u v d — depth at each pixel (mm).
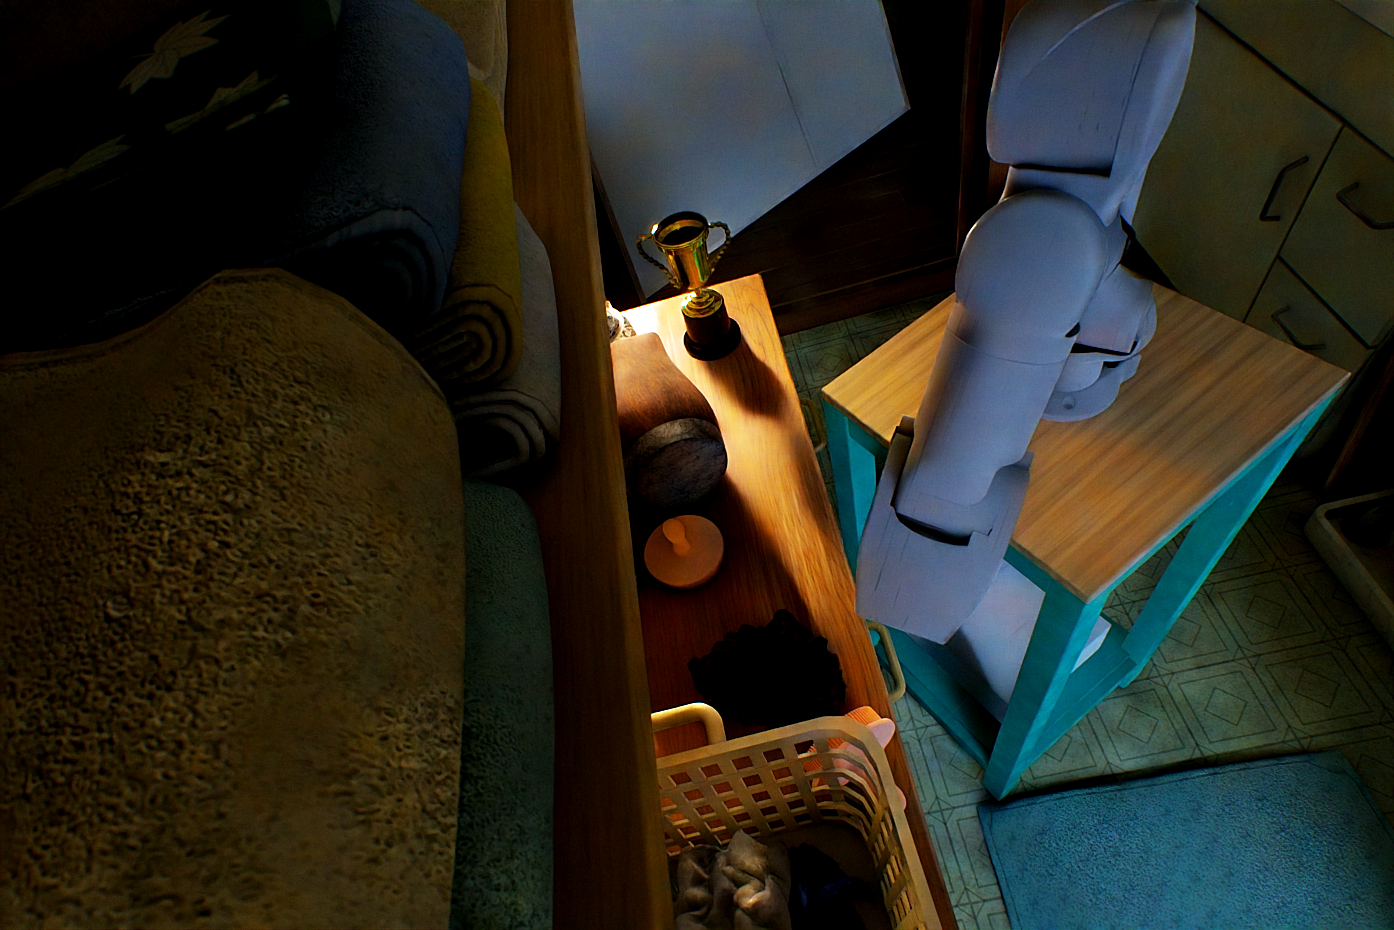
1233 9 1389
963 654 1239
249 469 133
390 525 145
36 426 159
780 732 487
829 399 852
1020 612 1256
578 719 234
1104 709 1375
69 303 220
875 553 464
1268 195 1361
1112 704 1377
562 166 416
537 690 200
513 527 229
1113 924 1187
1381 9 1099
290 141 233
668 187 2040
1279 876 1174
